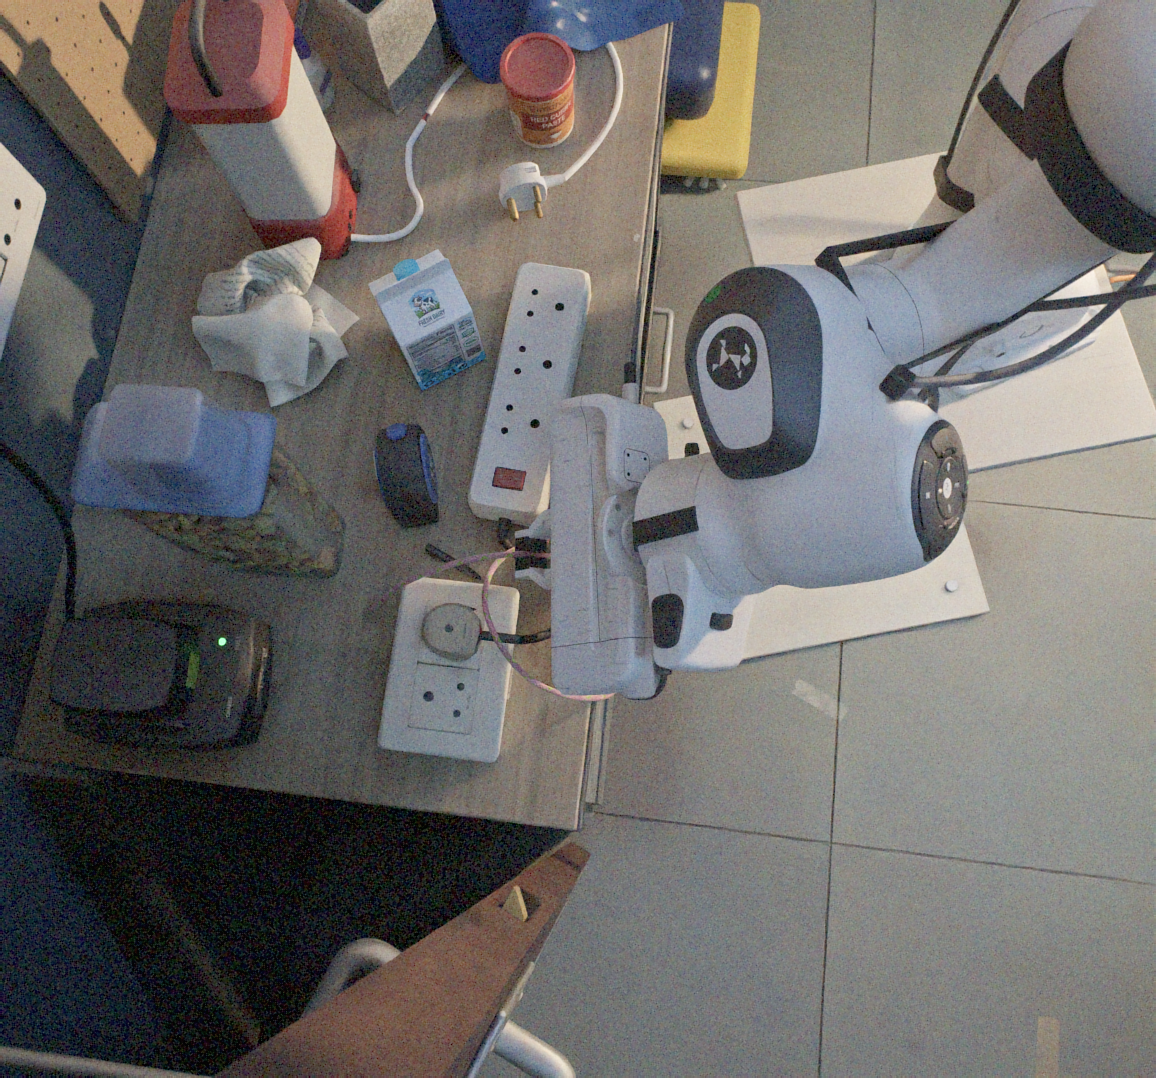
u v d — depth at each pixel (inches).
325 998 22.46
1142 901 58.63
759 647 62.97
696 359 21.39
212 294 32.91
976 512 65.02
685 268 70.57
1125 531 64.20
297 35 32.77
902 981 58.22
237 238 34.71
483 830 61.60
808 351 20.09
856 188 41.18
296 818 58.30
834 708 62.35
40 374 30.18
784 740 62.01
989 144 26.02
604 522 25.29
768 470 21.00
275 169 29.55
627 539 25.65
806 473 20.65
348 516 31.92
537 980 59.27
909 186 41.07
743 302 20.59
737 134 68.58
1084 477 65.23
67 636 27.72
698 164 68.60
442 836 61.65
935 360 23.21
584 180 34.57
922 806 60.60
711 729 62.42
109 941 37.92
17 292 26.07
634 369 26.75
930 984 58.11
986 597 63.60
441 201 34.66
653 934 59.57
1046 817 60.07
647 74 35.52
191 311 34.08
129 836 38.63
